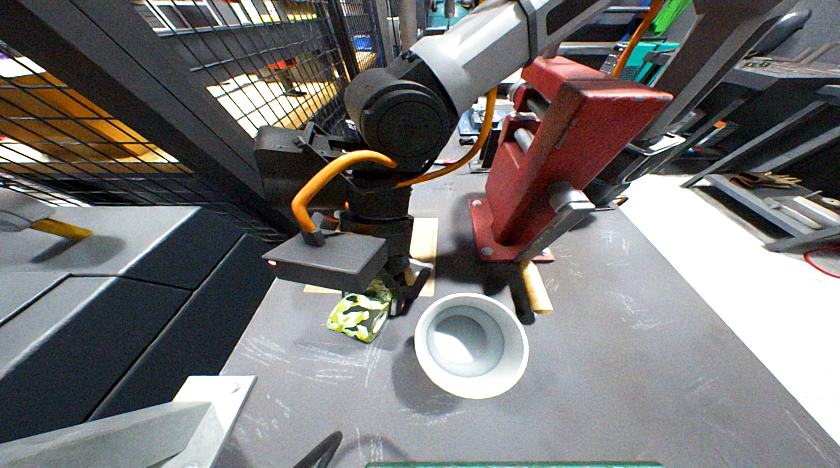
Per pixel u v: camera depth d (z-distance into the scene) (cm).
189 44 41.4
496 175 35.8
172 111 30.8
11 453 11.6
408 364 23.6
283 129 14.5
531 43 11.6
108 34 24.8
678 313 27.6
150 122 30.4
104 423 15.6
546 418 20.5
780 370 88.5
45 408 22.3
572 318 27.1
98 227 33.4
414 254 34.0
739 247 134.0
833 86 108.2
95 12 23.8
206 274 38.1
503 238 32.7
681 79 20.8
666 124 24.6
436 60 11.2
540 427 20.1
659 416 20.6
